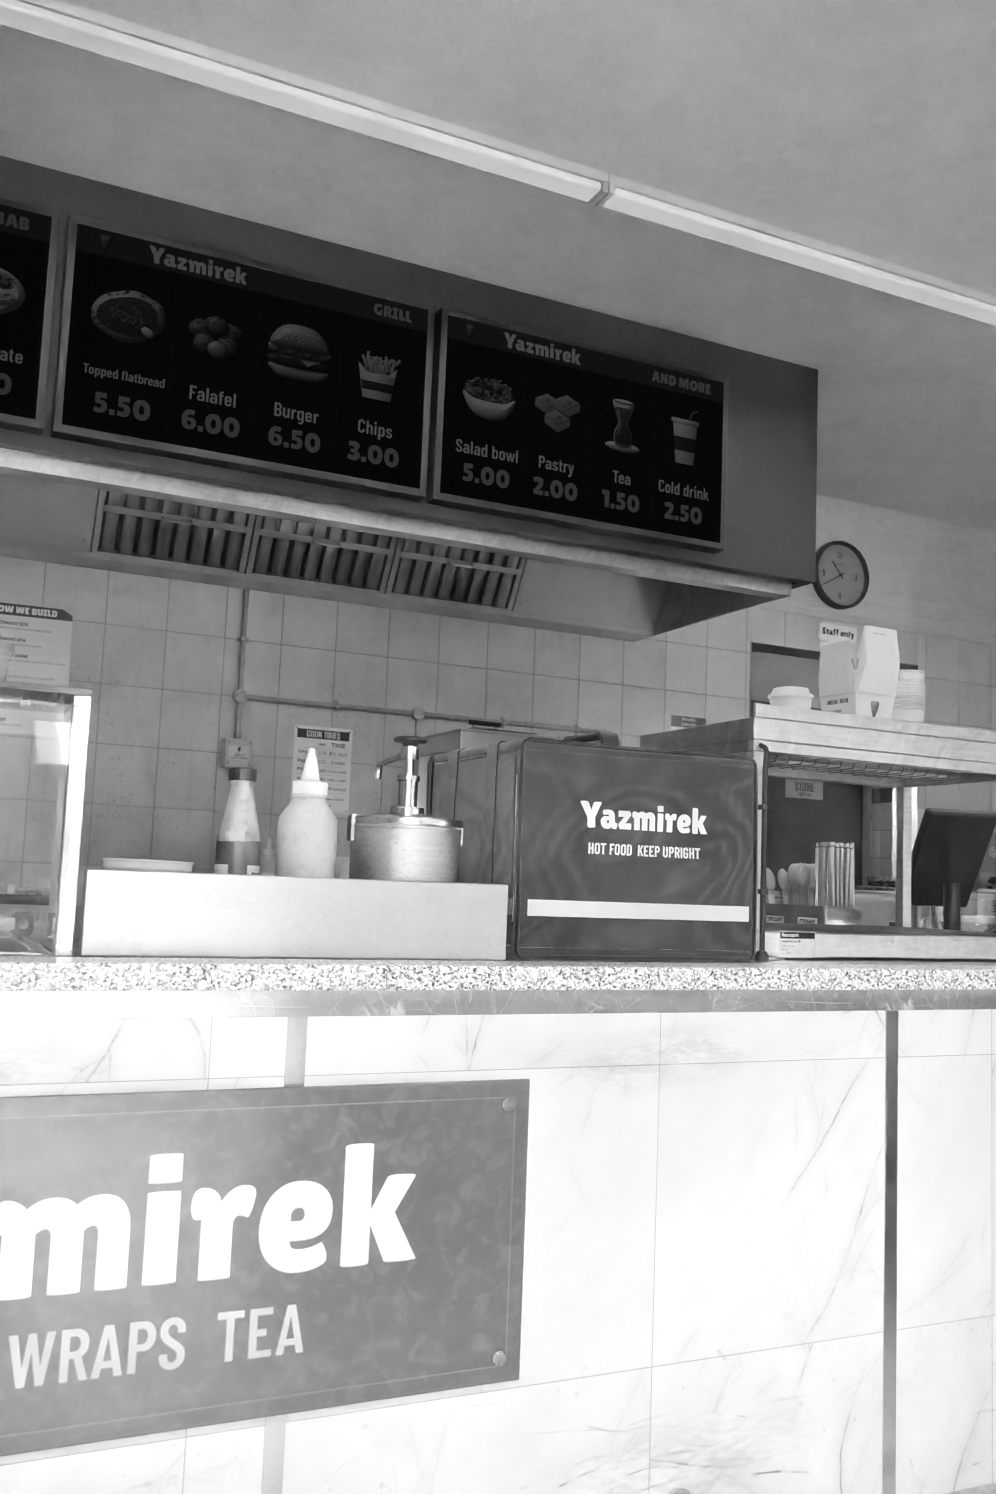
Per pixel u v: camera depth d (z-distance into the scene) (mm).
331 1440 1430
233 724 4294
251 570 4183
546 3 2483
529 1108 1569
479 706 4699
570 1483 1553
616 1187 1613
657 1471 1606
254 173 3131
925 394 4343
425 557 4379
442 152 2921
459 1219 1500
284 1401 1395
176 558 4078
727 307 3752
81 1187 1321
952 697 5728
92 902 1428
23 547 3890
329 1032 1466
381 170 3095
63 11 2526
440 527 3596
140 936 1448
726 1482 1648
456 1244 1496
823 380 4259
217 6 2530
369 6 2512
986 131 2841
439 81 2740
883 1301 1781
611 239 3383
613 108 2811
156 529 4052
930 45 2561
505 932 1647
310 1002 1456
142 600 4194
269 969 1416
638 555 3846
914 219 3222
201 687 4256
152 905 1456
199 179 3169
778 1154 1724
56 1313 1301
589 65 2666
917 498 5483
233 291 3265
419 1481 1470
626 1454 1589
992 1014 1913
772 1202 1714
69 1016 1342
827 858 2592
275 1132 1414
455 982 1512
